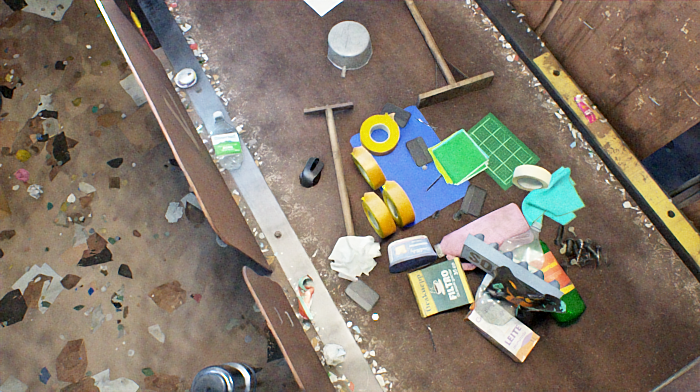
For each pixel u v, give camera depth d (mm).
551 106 1752
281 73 1800
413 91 1776
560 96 1728
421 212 1632
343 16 1877
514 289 1322
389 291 1554
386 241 1604
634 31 1484
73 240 2469
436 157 1664
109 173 2582
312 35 1851
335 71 1802
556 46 1794
